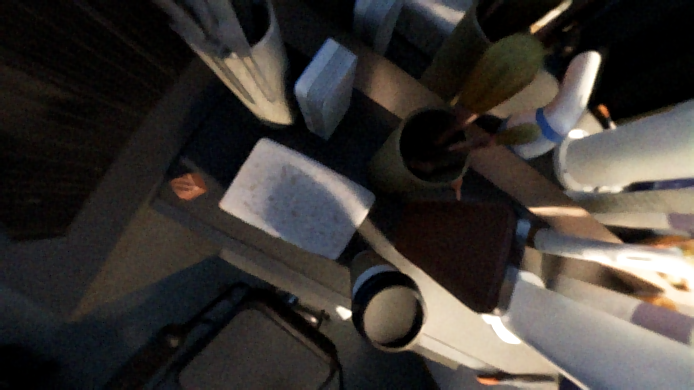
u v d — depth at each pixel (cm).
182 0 9.6
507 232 9.1
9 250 16.6
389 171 14.6
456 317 24.6
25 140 12.1
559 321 18.1
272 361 55.4
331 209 17.0
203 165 20.1
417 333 12.2
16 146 11.8
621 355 13.4
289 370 56.2
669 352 11.8
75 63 12.5
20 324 82.6
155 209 19.4
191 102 20.0
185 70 20.0
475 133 19.6
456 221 13.1
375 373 112.5
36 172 13.5
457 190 24.3
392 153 12.7
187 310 96.7
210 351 52.8
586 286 23.3
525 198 25.4
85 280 17.8
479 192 25.7
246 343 54.4
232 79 12.4
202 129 20.2
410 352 116.6
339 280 22.1
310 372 57.2
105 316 89.9
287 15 18.2
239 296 101.3
